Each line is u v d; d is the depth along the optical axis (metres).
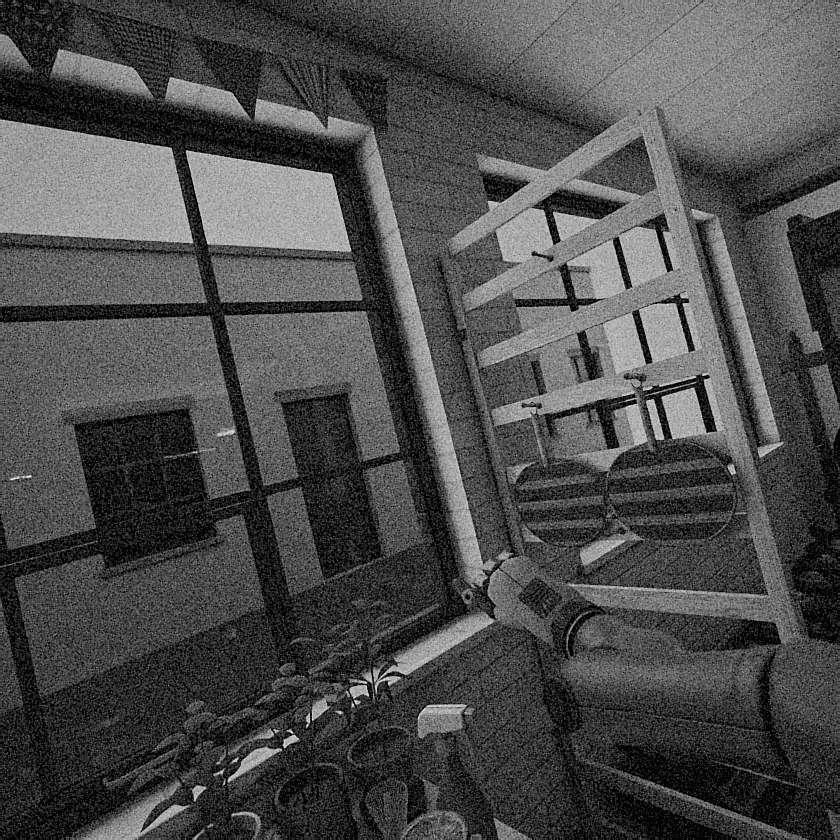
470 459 1.345
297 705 0.880
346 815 0.805
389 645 1.214
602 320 1.076
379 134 1.359
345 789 0.824
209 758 0.704
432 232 1.414
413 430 1.376
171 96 1.079
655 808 1.258
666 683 0.346
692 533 0.980
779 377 2.991
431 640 1.235
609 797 1.437
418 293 1.339
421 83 1.502
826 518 3.013
